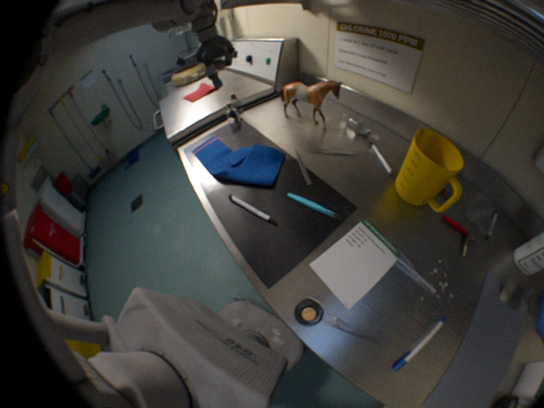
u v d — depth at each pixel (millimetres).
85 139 1093
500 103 238
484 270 251
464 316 203
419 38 301
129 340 143
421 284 258
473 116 317
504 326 153
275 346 617
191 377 138
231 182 400
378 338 208
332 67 569
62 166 867
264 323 687
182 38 1529
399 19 301
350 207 360
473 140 349
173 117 564
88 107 978
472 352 147
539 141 182
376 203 369
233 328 384
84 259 846
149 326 179
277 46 576
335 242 318
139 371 76
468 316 200
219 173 388
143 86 1541
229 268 1084
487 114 281
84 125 1029
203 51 324
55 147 671
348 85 573
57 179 756
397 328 215
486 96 260
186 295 926
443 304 228
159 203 1390
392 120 514
